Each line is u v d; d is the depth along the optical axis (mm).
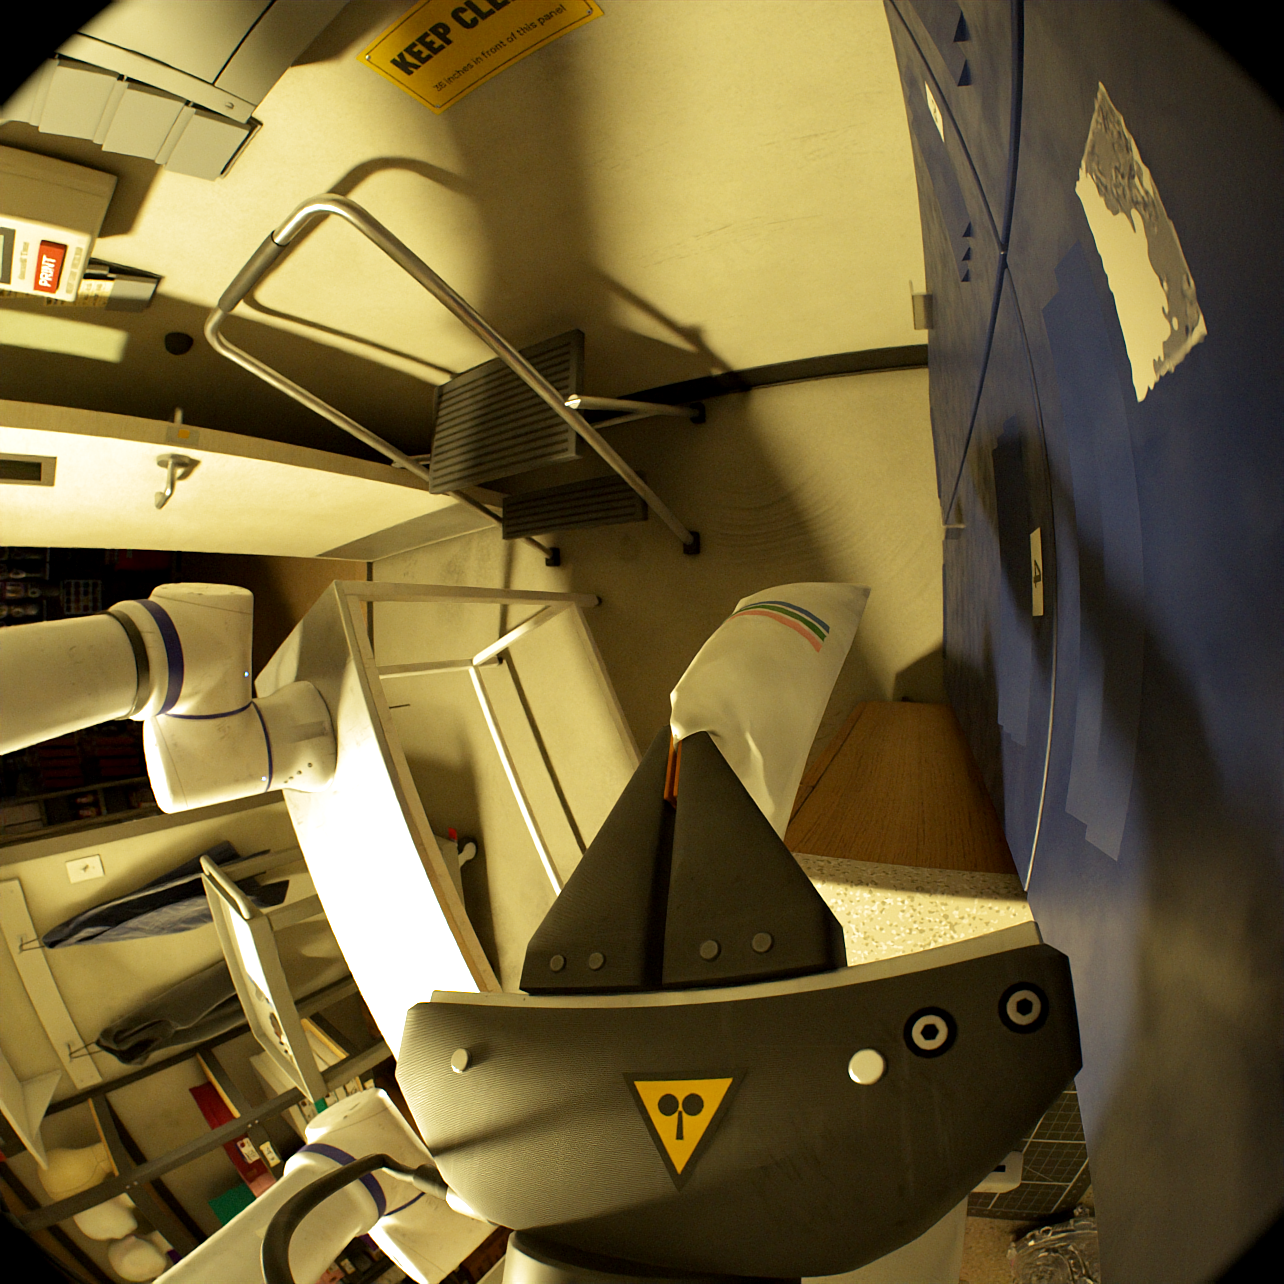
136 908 1047
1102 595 119
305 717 735
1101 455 104
